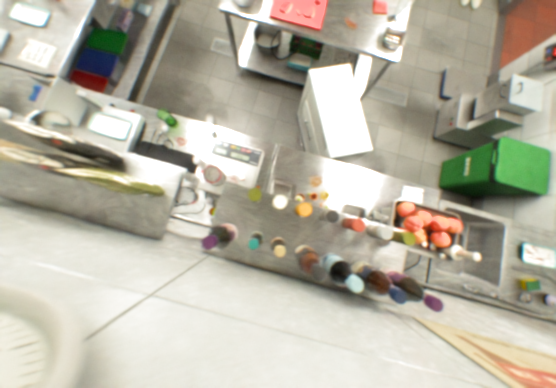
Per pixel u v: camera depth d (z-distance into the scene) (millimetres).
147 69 2448
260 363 269
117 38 2125
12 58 1502
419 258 1453
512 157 1798
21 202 705
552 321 1485
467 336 597
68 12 1578
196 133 1499
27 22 1527
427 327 585
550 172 1810
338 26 1692
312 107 1847
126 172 737
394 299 487
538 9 2894
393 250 750
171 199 732
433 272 1461
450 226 1092
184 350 254
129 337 251
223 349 275
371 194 1506
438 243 1086
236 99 2456
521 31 2824
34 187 712
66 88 1210
